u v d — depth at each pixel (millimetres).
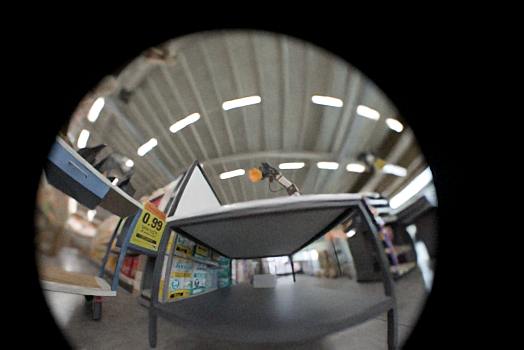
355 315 141
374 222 673
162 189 1836
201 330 238
